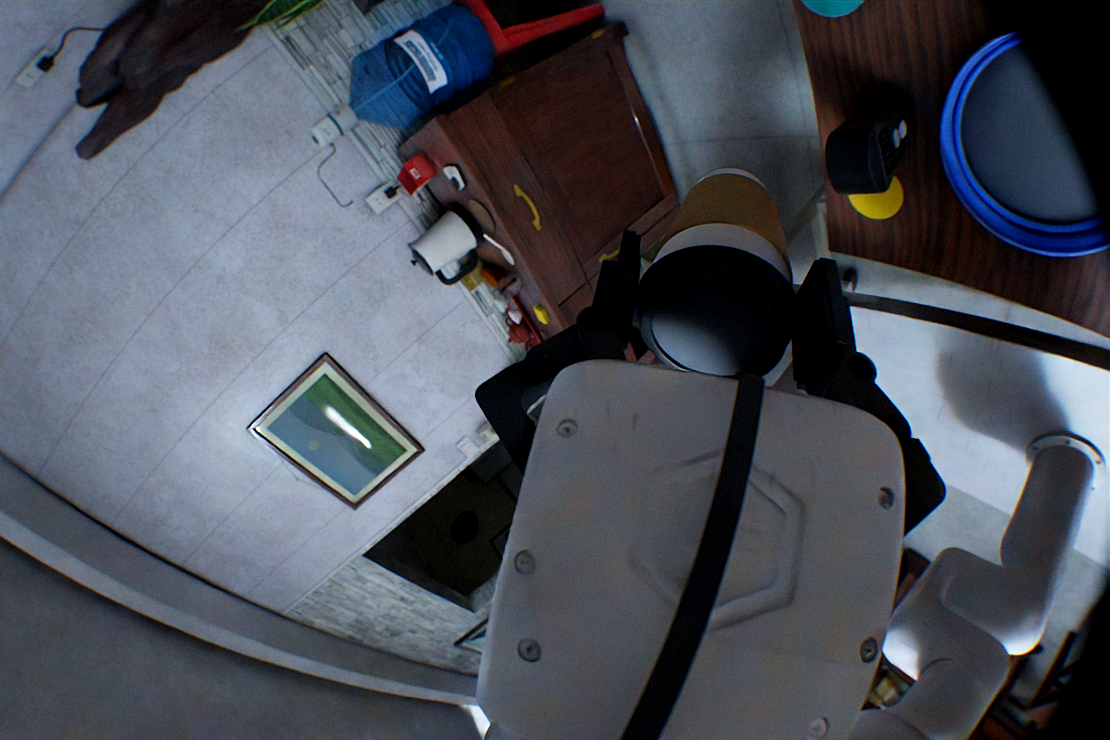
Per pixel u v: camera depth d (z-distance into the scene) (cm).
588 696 6.7
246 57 87.0
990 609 20.4
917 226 23.1
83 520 122.1
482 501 518.2
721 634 6.3
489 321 165.7
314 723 172.0
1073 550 40.0
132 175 89.0
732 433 7.7
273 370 138.3
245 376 134.7
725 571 6.8
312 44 92.7
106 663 104.8
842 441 6.9
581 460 9.0
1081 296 10.4
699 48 76.7
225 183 103.6
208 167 98.9
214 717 128.7
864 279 84.2
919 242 23.9
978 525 77.9
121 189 89.2
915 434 46.7
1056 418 20.5
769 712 5.3
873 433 6.6
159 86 71.0
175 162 93.5
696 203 13.9
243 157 102.2
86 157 70.4
